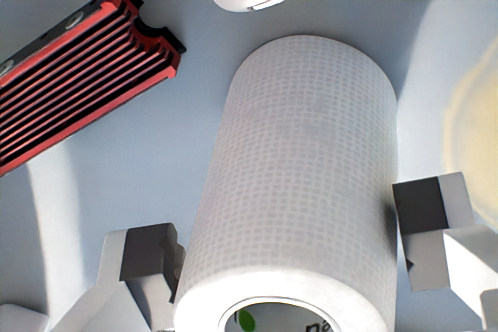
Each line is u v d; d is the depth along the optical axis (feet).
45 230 0.907
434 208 0.560
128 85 0.727
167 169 0.822
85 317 0.563
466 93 0.713
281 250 0.520
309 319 0.611
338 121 0.616
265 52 0.690
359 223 0.555
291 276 0.519
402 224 0.557
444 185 0.573
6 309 0.949
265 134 0.608
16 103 0.749
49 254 0.933
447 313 0.901
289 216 0.540
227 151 0.622
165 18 0.708
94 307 0.569
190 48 0.724
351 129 0.615
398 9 0.670
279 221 0.537
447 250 0.553
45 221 0.898
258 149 0.598
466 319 0.903
